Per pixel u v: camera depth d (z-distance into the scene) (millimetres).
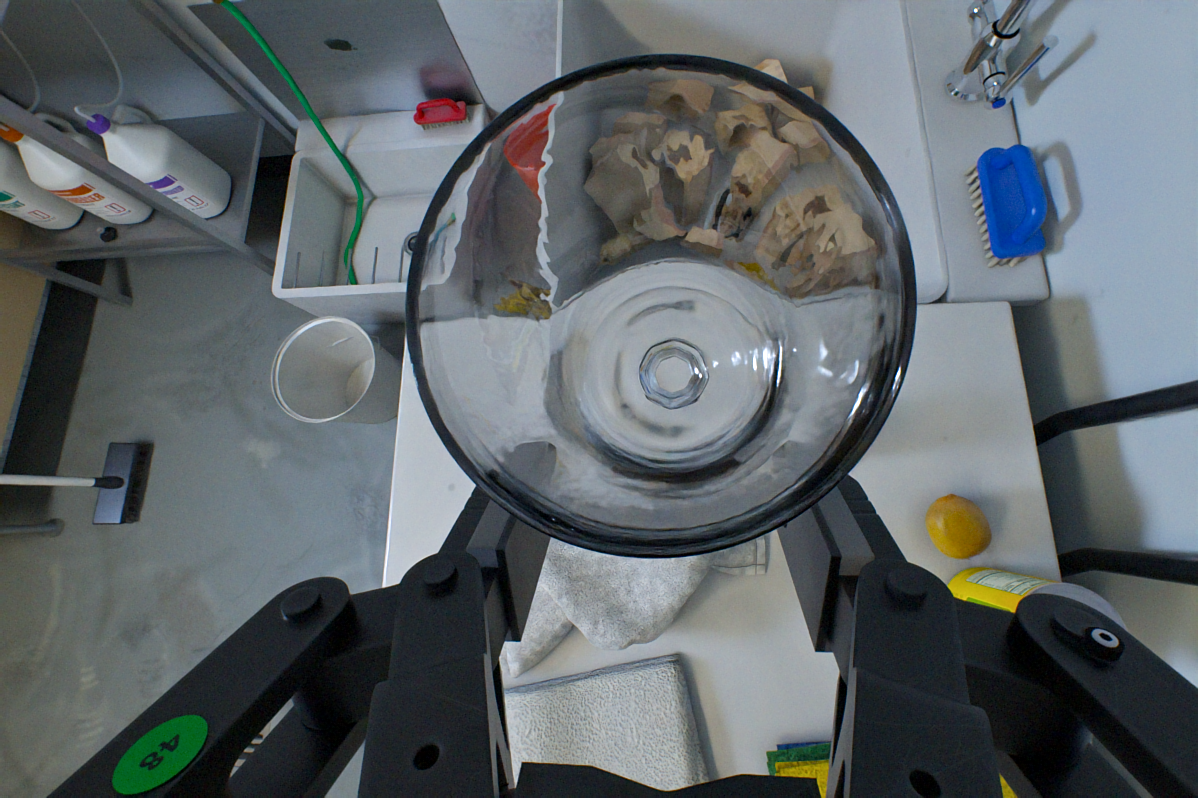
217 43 1323
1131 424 499
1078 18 548
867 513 95
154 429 1680
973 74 624
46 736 1496
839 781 57
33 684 1535
